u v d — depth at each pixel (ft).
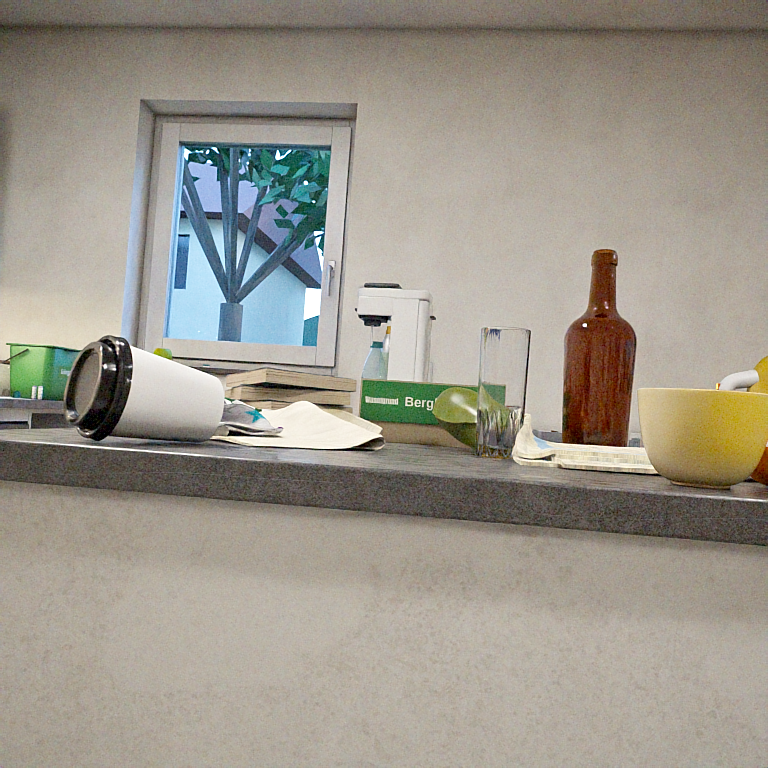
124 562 1.737
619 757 1.588
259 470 1.643
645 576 1.599
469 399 2.783
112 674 1.728
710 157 8.894
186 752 1.698
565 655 1.611
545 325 9.026
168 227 10.103
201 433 2.006
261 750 1.678
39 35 10.000
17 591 1.765
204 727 1.696
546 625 1.619
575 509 1.560
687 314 8.837
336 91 9.477
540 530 1.630
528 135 9.162
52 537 1.761
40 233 9.859
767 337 8.718
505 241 9.132
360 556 1.673
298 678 1.676
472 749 1.624
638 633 1.595
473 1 8.683
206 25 9.667
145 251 10.194
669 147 8.956
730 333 8.769
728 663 1.571
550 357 9.000
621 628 1.600
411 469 1.653
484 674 1.629
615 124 9.044
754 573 1.574
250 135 10.030
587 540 1.617
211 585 1.710
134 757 1.712
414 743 1.639
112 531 1.745
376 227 9.330
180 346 10.001
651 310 8.888
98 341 1.923
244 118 10.120
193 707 1.701
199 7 9.236
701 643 1.579
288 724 1.674
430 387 3.130
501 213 9.155
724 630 1.575
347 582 1.674
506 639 1.627
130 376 1.801
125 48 9.845
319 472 1.627
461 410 2.755
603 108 9.071
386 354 8.803
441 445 3.125
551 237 9.069
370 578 1.668
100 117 9.839
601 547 1.613
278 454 1.850
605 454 2.199
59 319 9.768
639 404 1.801
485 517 1.581
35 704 1.746
